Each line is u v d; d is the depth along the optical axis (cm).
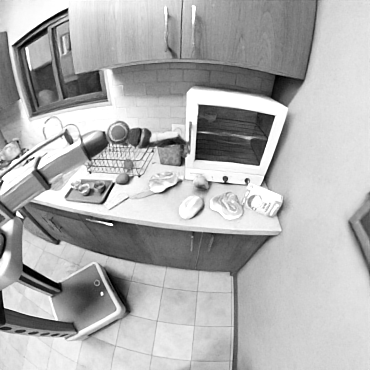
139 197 72.9
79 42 37.4
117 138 37.1
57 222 92.3
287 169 62.1
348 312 17.9
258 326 58.4
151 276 123.3
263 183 84.3
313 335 24.8
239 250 84.7
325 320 23.6
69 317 67.2
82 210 65.6
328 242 33.0
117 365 62.2
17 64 55.6
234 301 106.2
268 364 36.2
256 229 61.8
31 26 36.5
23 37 41.3
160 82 77.1
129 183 80.6
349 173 27.8
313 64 35.5
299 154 52.7
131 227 77.5
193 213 63.4
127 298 106.2
